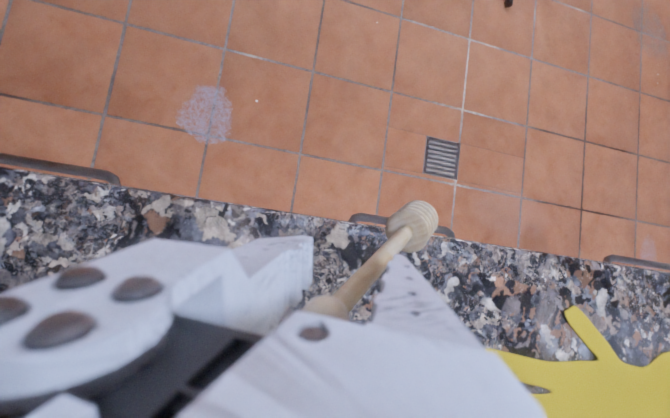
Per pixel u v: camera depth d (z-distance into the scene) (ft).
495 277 0.910
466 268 0.891
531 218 4.421
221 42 3.654
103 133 3.304
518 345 0.909
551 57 4.733
